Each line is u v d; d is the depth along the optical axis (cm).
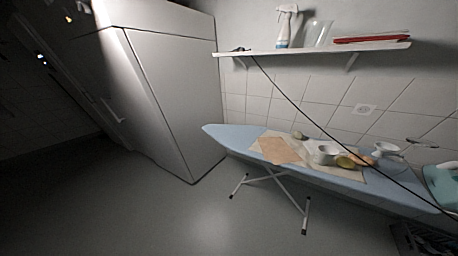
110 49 58.0
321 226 102.6
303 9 61.8
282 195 126.7
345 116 79.5
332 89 74.6
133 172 156.9
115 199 126.2
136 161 174.3
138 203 122.2
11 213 116.1
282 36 63.4
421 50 52.5
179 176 139.0
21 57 153.9
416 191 48.0
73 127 209.4
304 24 64.6
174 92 79.2
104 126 176.7
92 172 158.1
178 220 108.4
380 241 93.6
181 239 96.8
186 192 131.5
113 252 90.9
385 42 44.7
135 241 96.2
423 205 43.4
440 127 62.5
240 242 94.6
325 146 59.8
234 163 167.5
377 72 62.2
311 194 127.1
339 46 49.7
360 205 115.5
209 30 82.8
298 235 97.7
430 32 49.2
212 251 90.4
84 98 136.0
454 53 49.3
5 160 170.8
